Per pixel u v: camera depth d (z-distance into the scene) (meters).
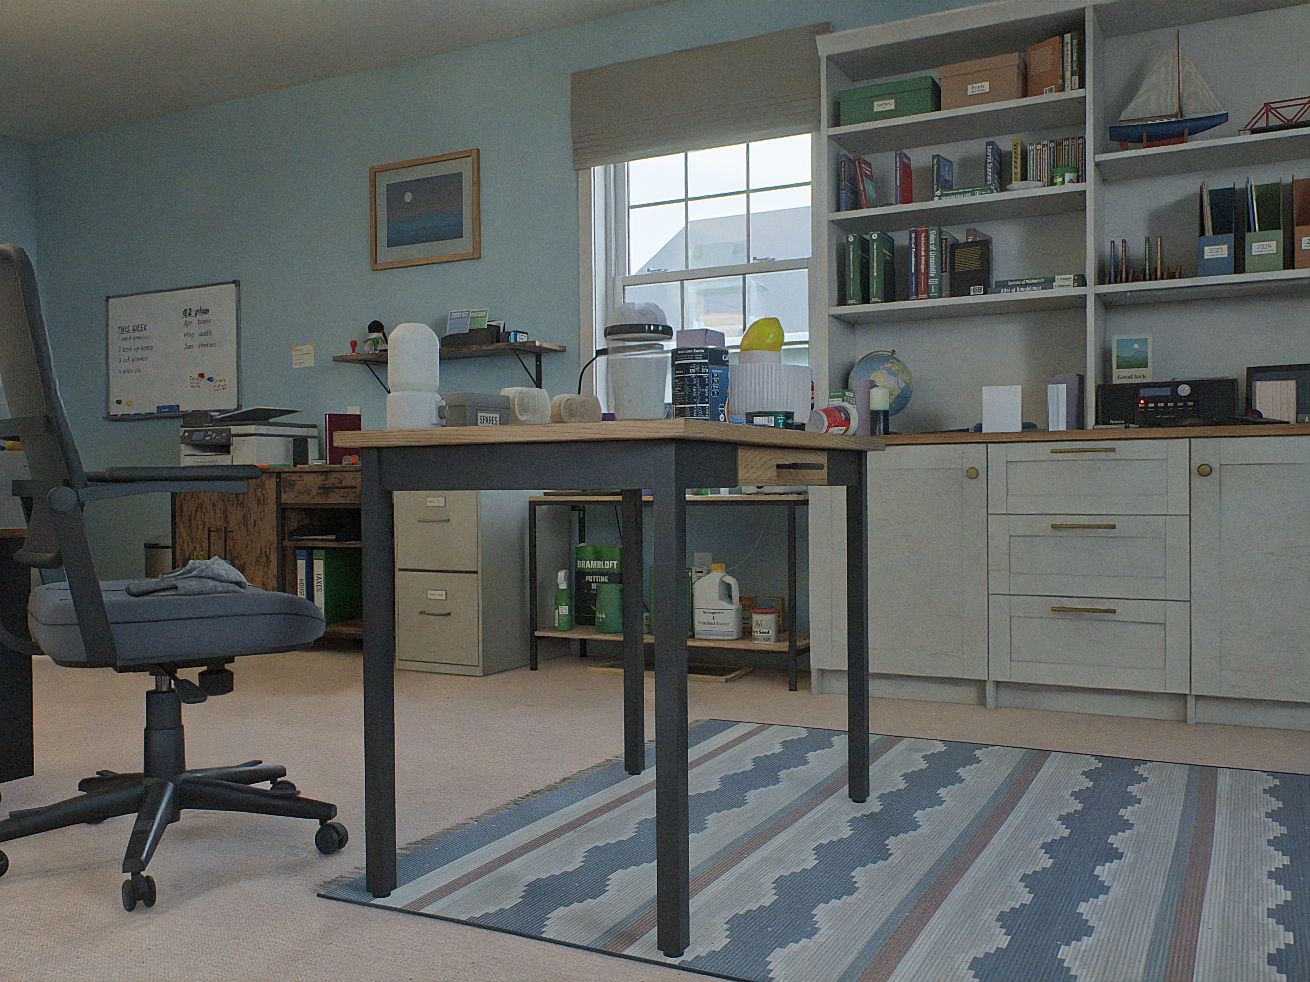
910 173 3.691
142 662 1.883
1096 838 2.112
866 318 3.787
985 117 3.511
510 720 3.239
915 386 3.837
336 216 5.017
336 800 2.432
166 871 1.992
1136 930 1.679
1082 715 3.235
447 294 4.749
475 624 3.973
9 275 1.850
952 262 3.571
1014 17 3.398
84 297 5.784
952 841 2.101
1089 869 1.945
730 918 1.741
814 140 4.147
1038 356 3.655
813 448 2.136
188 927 1.738
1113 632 3.176
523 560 4.190
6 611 2.366
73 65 4.841
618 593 4.030
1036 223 3.652
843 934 1.675
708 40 4.192
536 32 4.530
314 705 3.487
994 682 3.354
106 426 5.724
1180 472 3.086
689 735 3.003
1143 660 3.142
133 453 5.636
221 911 1.802
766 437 1.798
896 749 2.823
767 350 2.078
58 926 1.746
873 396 3.487
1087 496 3.195
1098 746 2.859
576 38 4.447
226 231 5.323
